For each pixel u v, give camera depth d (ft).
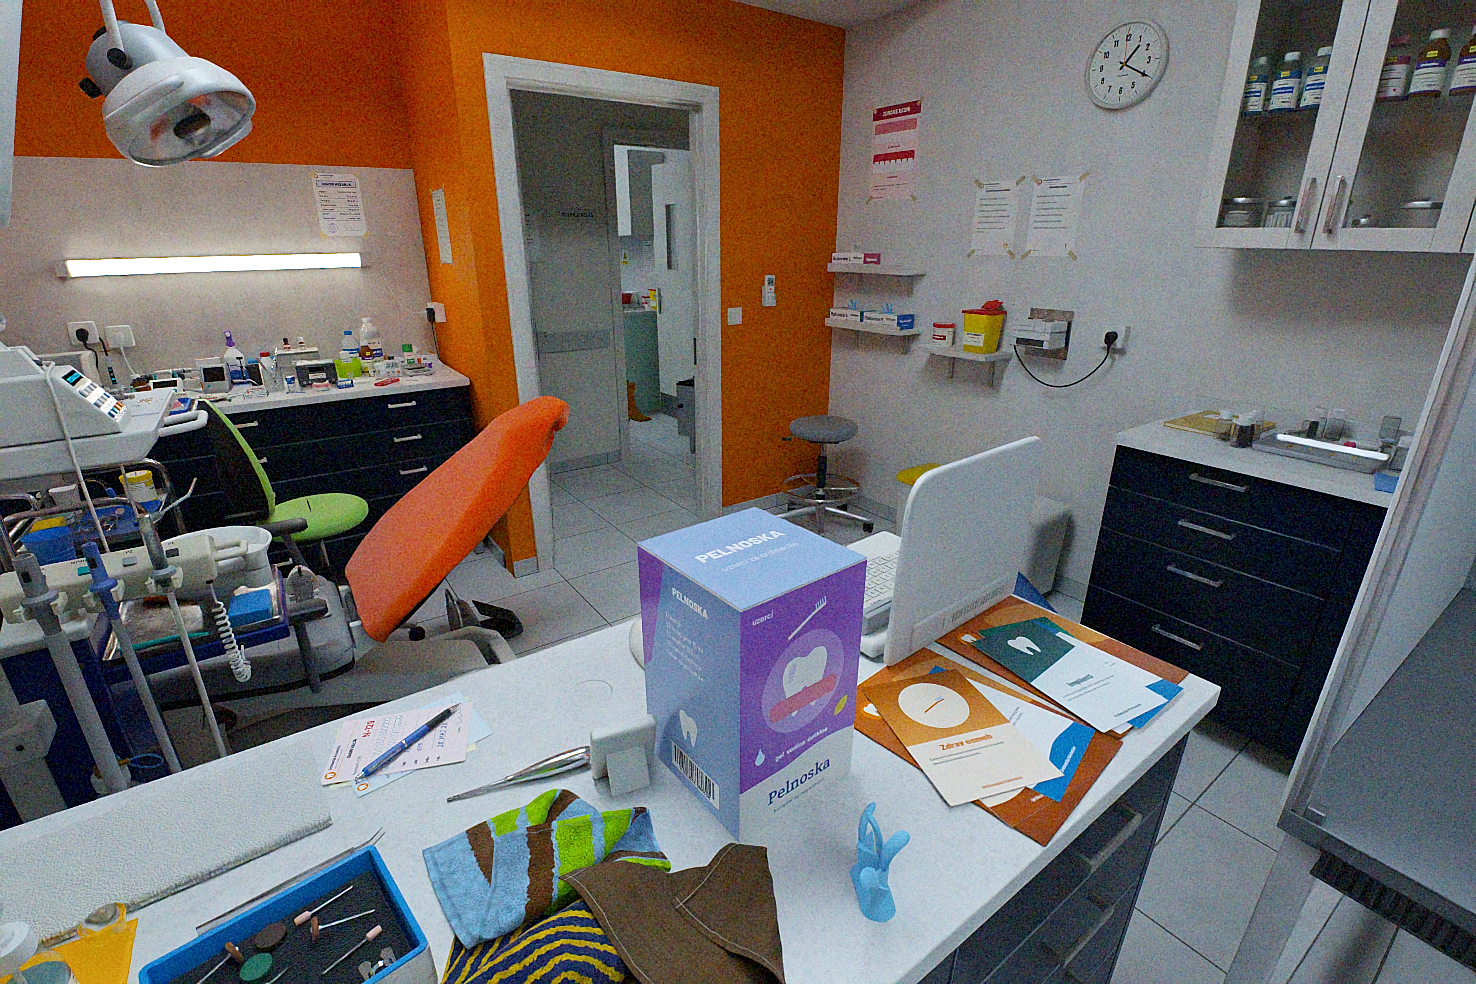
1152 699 2.655
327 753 2.410
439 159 8.848
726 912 1.812
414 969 1.574
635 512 12.416
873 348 11.544
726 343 11.002
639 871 1.814
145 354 8.912
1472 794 2.713
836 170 11.309
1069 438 8.973
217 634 3.812
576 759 2.320
